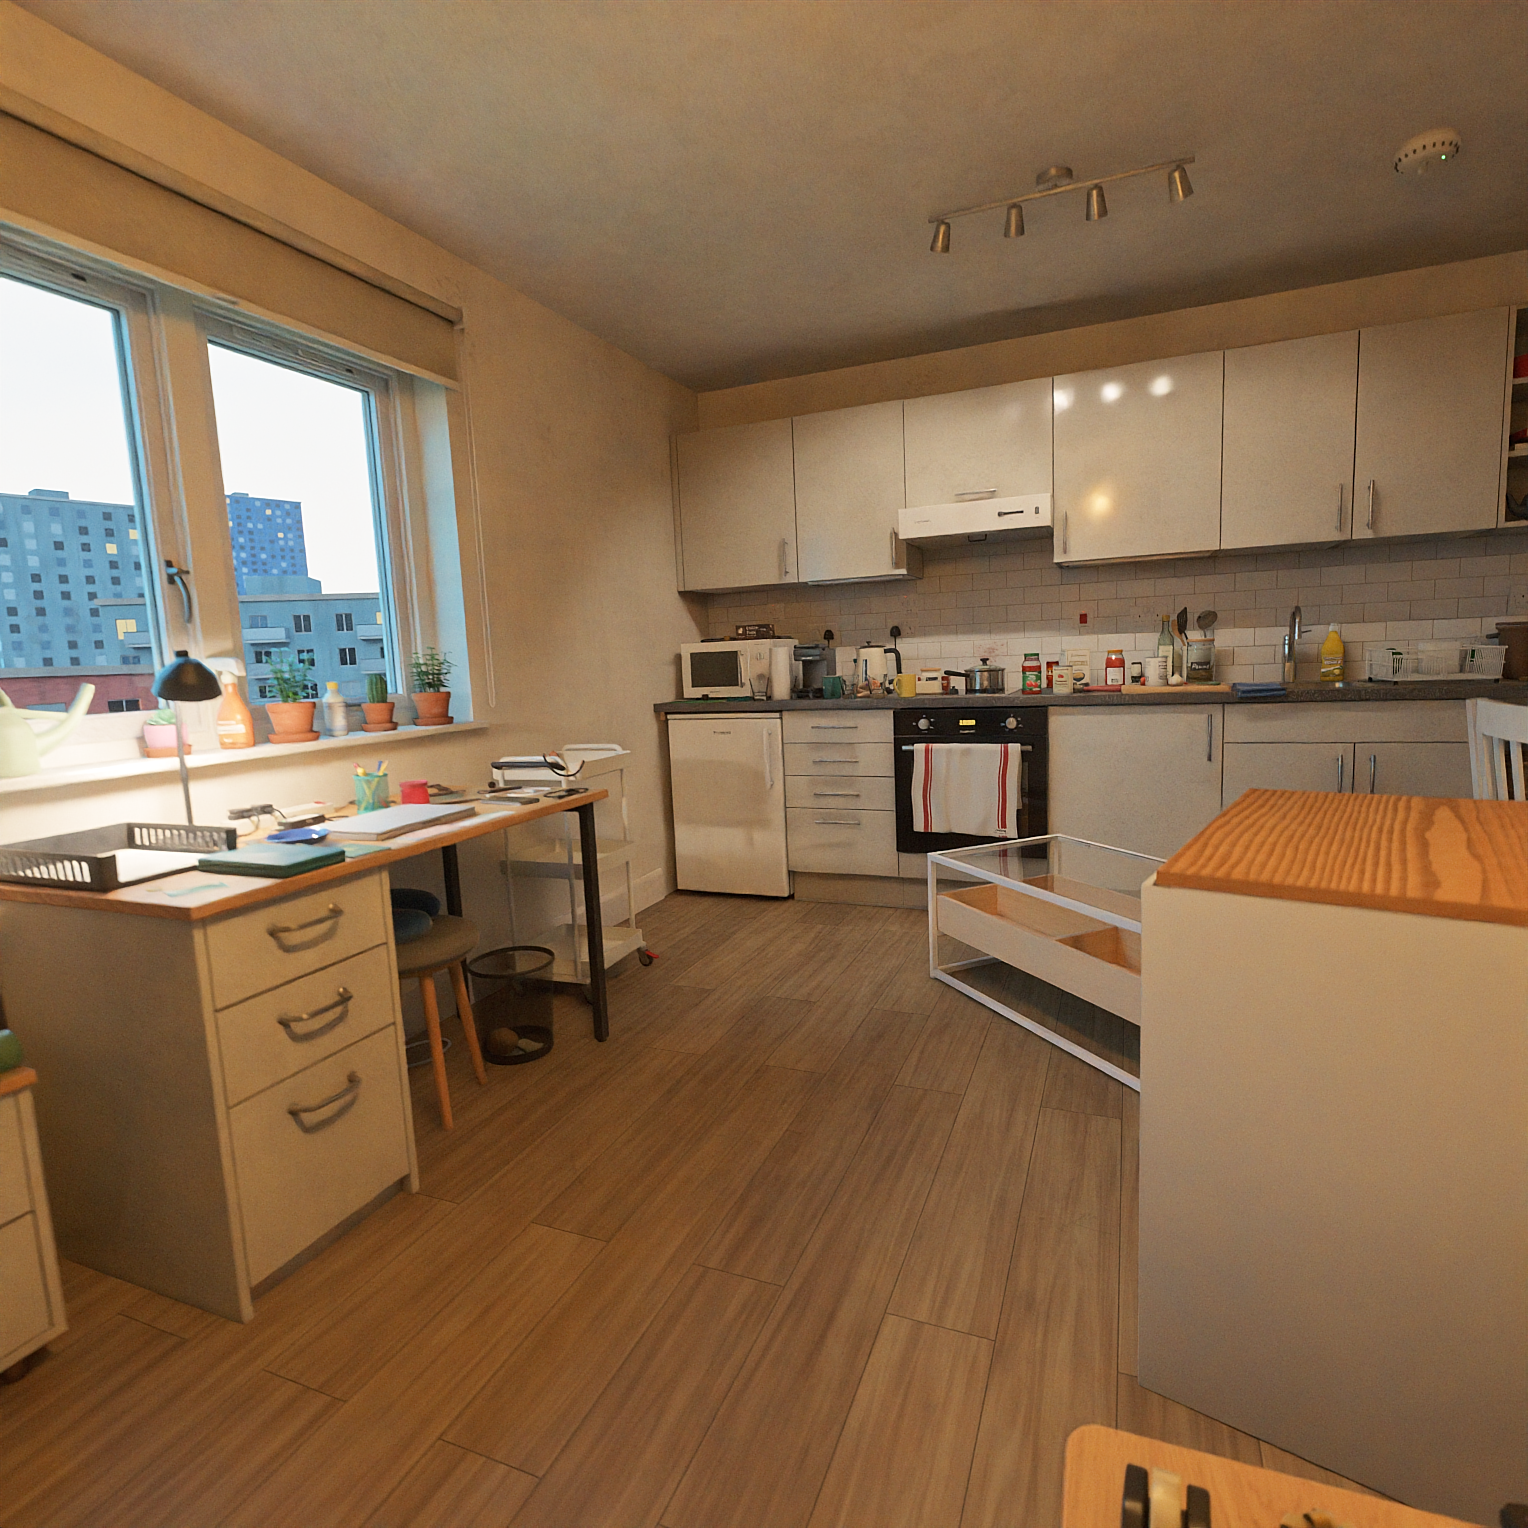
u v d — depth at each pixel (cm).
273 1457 122.8
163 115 194.5
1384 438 304.1
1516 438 296.0
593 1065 238.4
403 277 258.8
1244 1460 116.1
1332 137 233.2
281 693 227.5
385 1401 131.4
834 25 183.7
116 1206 158.1
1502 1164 99.0
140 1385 136.4
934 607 402.8
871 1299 147.9
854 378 404.0
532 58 189.7
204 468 217.4
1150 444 331.8
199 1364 140.1
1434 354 295.8
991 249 290.4
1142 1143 123.5
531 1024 259.6
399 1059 179.6
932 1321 142.5
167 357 208.9
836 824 371.9
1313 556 343.9
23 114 166.1
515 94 201.4
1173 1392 125.3
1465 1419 104.2
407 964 199.5
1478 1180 100.5
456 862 267.6
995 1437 121.1
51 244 186.4
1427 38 195.7
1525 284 309.8
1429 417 298.6
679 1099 218.0
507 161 227.9
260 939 150.6
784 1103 213.8
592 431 350.0
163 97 194.5
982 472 356.3
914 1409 126.1
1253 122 224.9
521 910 311.3
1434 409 297.8
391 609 279.6
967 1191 176.1
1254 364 315.8
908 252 290.0
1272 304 339.0
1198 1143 118.9
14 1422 130.5
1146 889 118.9
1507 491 317.6
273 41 181.3
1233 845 129.8
